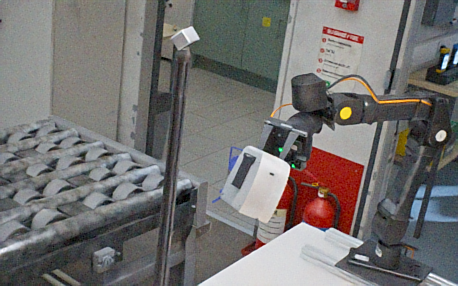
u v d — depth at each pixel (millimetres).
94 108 3870
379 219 1665
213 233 3660
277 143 1404
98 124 3939
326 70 3176
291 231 1904
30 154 2546
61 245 2092
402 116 1518
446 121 1546
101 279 2301
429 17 3592
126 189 2295
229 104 5637
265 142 1379
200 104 5548
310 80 1416
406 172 1610
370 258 1729
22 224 2064
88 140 2756
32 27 3524
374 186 3178
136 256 3360
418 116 1532
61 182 2295
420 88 1574
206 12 6175
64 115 3699
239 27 5998
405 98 1493
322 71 3189
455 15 4093
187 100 5599
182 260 2548
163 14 3901
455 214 4244
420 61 3739
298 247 1828
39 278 3094
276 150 1410
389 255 1677
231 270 1684
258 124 5286
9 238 1978
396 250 1672
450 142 4026
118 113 4087
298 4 3192
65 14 3477
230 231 3702
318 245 1851
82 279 3128
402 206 1624
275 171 1275
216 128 5097
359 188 3215
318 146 3304
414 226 4025
